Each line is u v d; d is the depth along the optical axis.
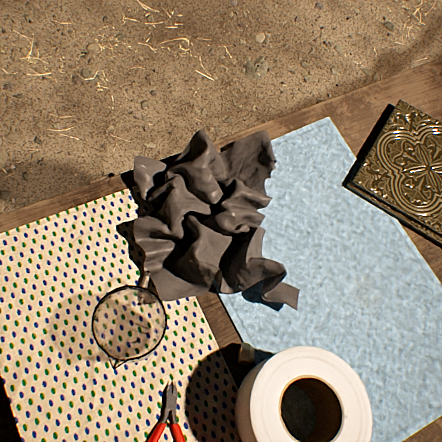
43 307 0.763
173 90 1.889
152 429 0.727
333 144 0.934
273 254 0.842
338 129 0.952
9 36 1.863
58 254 0.793
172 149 1.804
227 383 0.763
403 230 0.893
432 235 0.888
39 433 0.706
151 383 0.747
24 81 1.810
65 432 0.711
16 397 0.717
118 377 0.744
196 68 1.938
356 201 0.900
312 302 0.823
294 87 1.974
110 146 1.773
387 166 0.912
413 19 2.172
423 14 2.189
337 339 0.808
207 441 0.732
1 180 1.673
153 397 0.741
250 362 0.760
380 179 0.900
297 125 0.942
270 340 0.792
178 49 1.955
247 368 0.776
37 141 1.739
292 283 0.829
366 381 0.792
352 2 2.159
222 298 0.803
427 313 0.846
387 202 0.888
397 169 0.913
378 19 2.148
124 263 0.803
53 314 0.761
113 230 0.819
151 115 1.839
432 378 0.809
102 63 1.884
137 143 1.792
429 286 0.863
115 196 0.840
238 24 2.037
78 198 0.831
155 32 1.966
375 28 2.129
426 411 0.790
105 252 0.805
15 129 1.742
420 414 0.787
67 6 1.945
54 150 1.737
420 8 2.198
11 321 0.750
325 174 0.910
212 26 2.016
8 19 1.886
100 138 1.778
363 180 0.893
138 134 1.805
